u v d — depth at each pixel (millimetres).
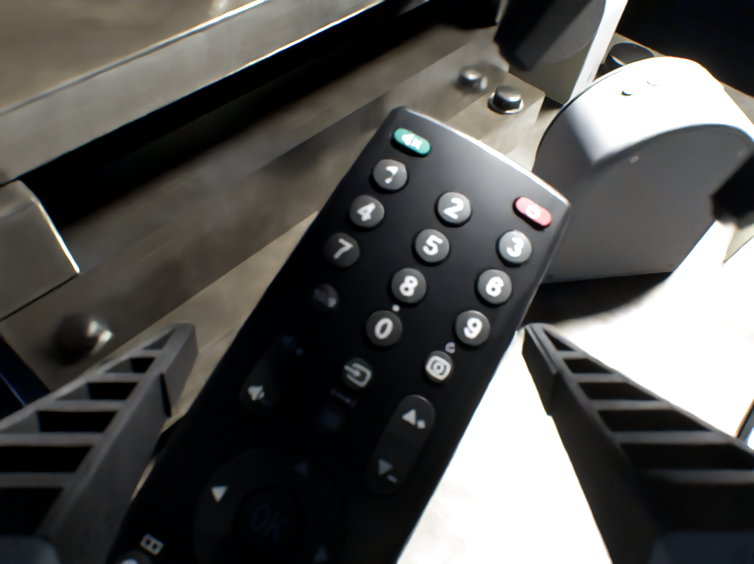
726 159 274
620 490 89
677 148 261
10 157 157
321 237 132
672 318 335
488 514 260
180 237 214
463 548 250
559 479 272
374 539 115
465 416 125
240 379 120
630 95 266
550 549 253
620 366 312
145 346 124
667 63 274
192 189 215
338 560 113
